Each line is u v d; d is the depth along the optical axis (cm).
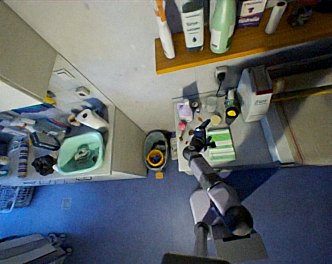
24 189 215.1
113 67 93.5
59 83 102.7
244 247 59.4
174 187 183.9
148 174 196.8
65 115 142.8
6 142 180.1
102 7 63.1
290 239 143.3
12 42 60.3
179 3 63.4
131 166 148.0
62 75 94.2
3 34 57.5
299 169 160.8
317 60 87.3
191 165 62.4
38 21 66.8
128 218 183.5
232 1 48.0
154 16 67.6
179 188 182.2
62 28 70.1
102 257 175.2
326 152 84.9
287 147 90.5
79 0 60.5
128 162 143.0
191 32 58.9
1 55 56.0
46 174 121.5
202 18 54.5
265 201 158.0
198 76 105.8
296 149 88.8
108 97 122.5
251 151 104.0
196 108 123.3
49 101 109.2
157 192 186.4
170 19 69.2
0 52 55.8
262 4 57.2
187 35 60.3
